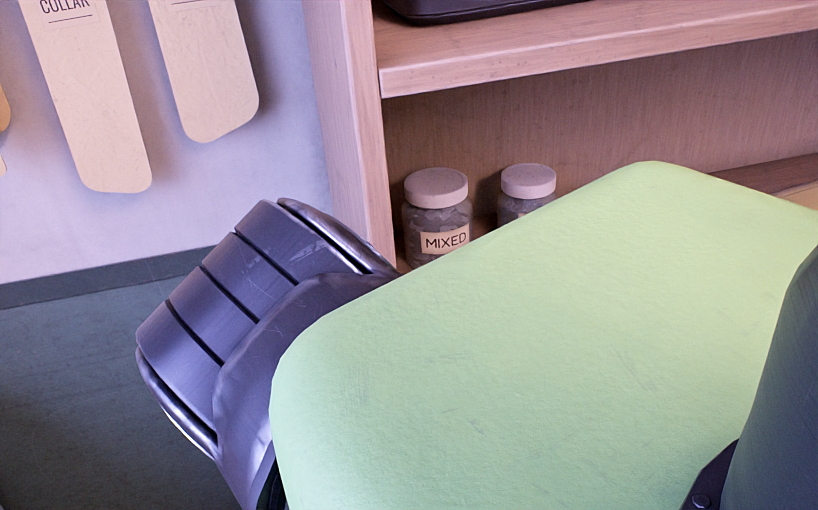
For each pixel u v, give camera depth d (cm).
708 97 84.3
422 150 79.7
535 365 14.5
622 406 13.3
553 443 12.7
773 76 84.8
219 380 23.5
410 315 16.3
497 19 51.0
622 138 84.8
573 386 13.9
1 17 64.3
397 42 48.1
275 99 74.1
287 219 26.3
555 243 18.5
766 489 8.1
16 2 63.9
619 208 19.7
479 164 82.3
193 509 105.3
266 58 71.6
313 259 25.2
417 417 13.5
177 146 74.5
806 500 7.2
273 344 22.4
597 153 85.2
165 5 63.9
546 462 12.3
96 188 71.4
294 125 76.1
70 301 81.7
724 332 14.8
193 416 24.9
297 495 13.7
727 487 9.7
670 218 19.0
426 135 78.8
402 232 84.2
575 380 14.0
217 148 75.6
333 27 45.5
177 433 96.4
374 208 48.3
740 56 82.2
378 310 16.7
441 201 70.8
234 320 24.9
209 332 25.0
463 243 74.1
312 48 65.7
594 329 15.3
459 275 17.6
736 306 15.5
